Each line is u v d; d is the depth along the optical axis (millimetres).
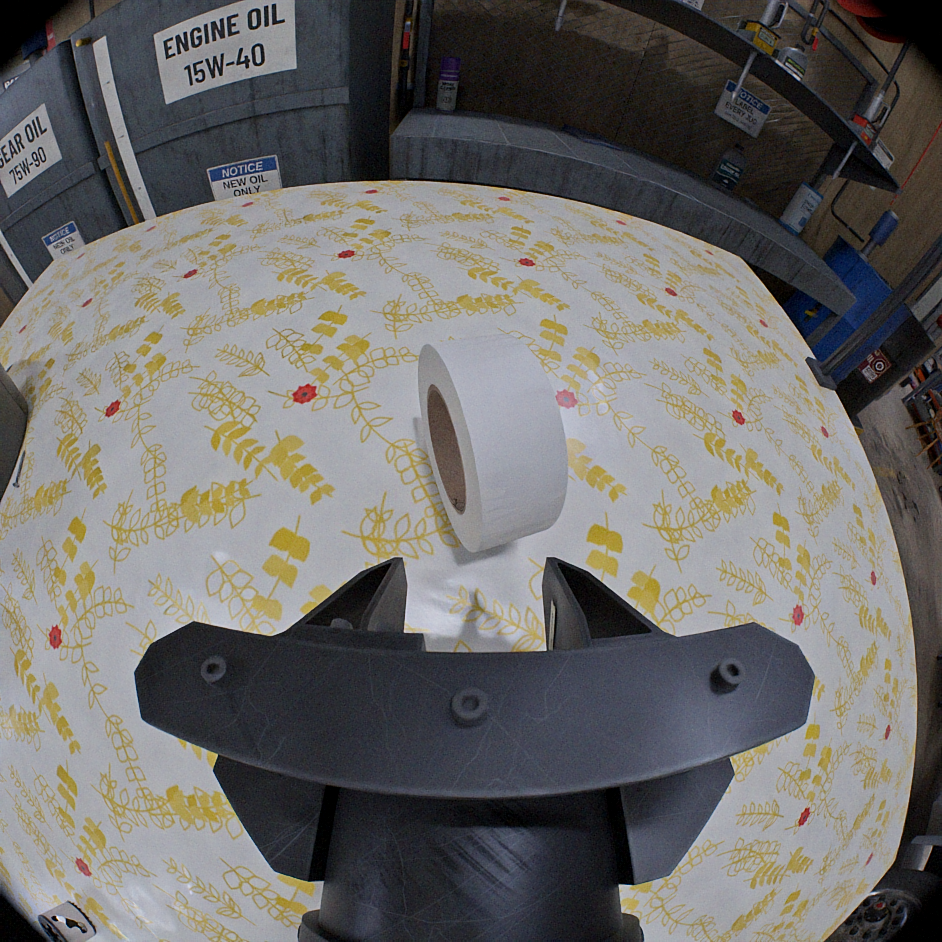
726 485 290
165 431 242
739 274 538
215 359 280
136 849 93
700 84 620
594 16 497
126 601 180
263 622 197
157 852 99
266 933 88
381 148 873
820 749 179
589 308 371
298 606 205
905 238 788
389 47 585
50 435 218
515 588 229
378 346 304
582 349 336
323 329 307
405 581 120
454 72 672
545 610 114
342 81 416
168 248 366
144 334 286
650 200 730
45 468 203
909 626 245
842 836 120
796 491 303
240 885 107
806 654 223
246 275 338
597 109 863
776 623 235
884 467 1822
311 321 311
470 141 622
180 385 263
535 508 163
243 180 578
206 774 143
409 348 307
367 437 263
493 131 710
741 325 433
